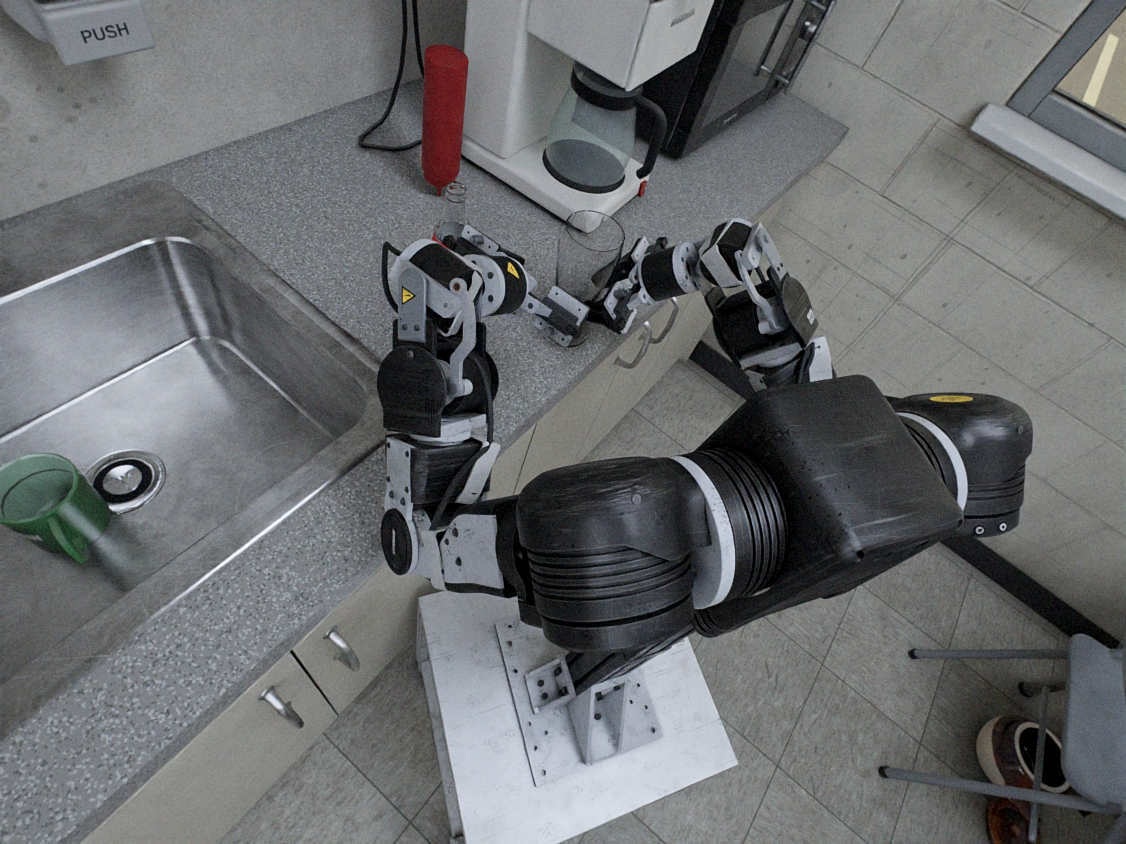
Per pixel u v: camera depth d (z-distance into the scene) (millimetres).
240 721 701
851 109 1367
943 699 1632
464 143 938
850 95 1352
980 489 431
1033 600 1849
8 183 683
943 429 423
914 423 427
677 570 331
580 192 920
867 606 1737
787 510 355
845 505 334
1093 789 1110
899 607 1761
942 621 1770
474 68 840
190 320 837
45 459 640
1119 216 1120
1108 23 1067
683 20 750
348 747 1251
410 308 454
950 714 1613
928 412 441
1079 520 1615
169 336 830
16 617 630
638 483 320
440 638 968
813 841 1362
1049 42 1109
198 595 530
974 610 1819
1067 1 1064
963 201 1341
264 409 828
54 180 718
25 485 651
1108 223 1211
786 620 1651
